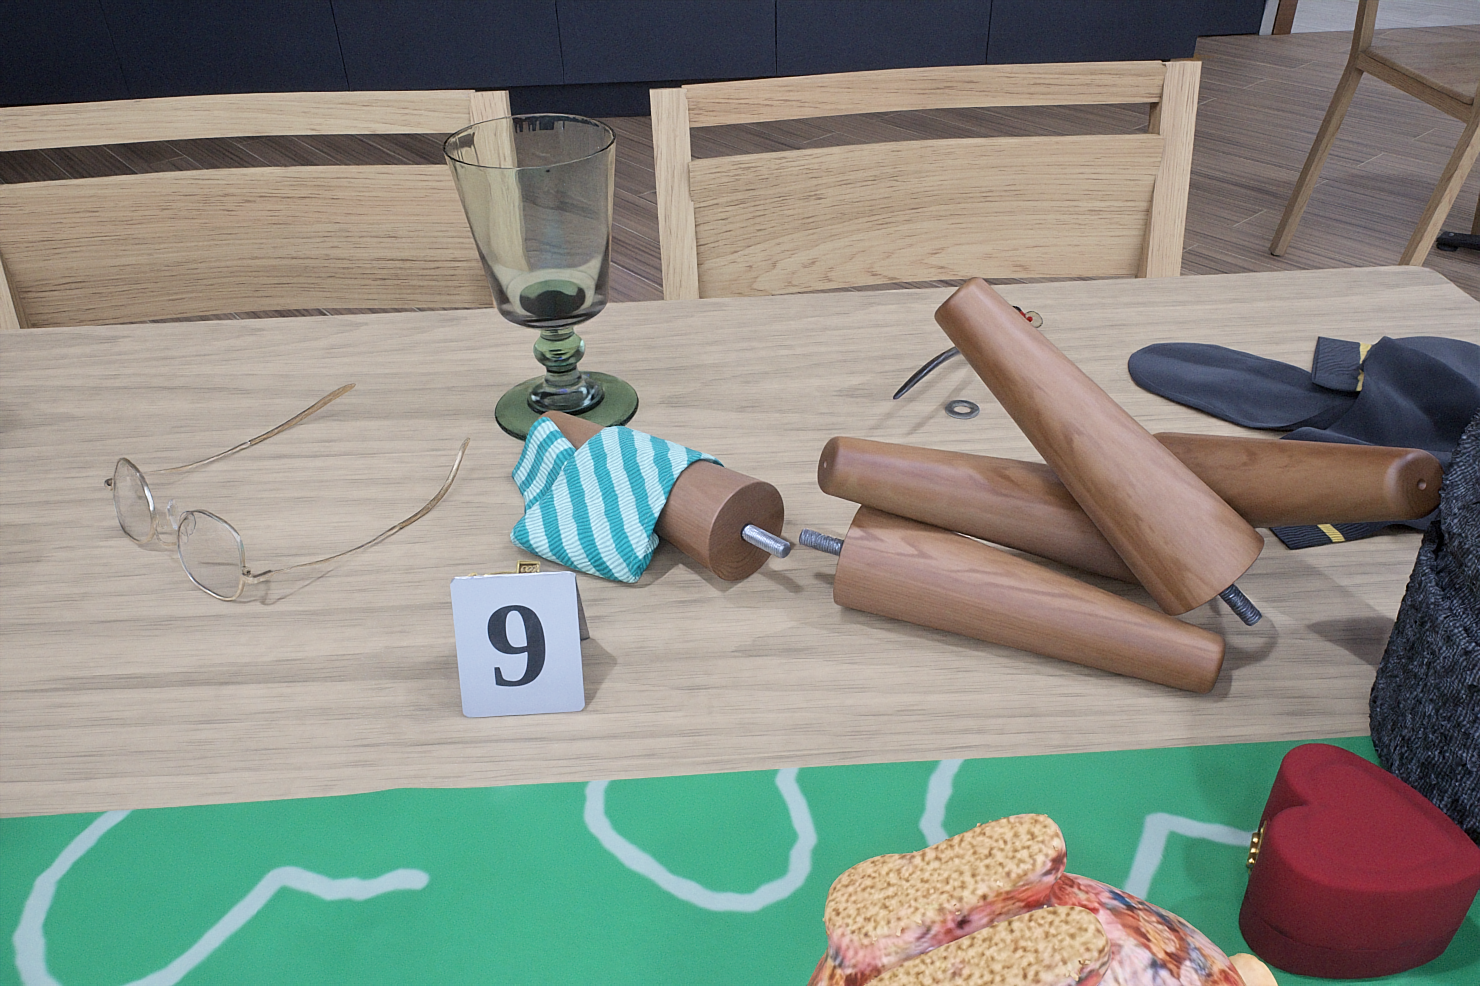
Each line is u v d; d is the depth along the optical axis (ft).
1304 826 1.198
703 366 2.387
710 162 3.154
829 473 1.600
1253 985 1.062
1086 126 11.435
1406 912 1.159
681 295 3.295
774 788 1.460
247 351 2.491
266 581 1.835
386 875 1.354
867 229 3.350
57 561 1.892
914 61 11.769
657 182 3.175
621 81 11.721
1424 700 1.346
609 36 11.471
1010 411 1.590
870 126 11.615
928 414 2.207
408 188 3.191
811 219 3.300
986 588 1.601
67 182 3.136
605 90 11.922
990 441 2.123
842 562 1.649
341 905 1.329
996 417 2.192
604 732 1.550
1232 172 10.267
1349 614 1.709
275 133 3.169
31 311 3.294
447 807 1.443
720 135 11.499
